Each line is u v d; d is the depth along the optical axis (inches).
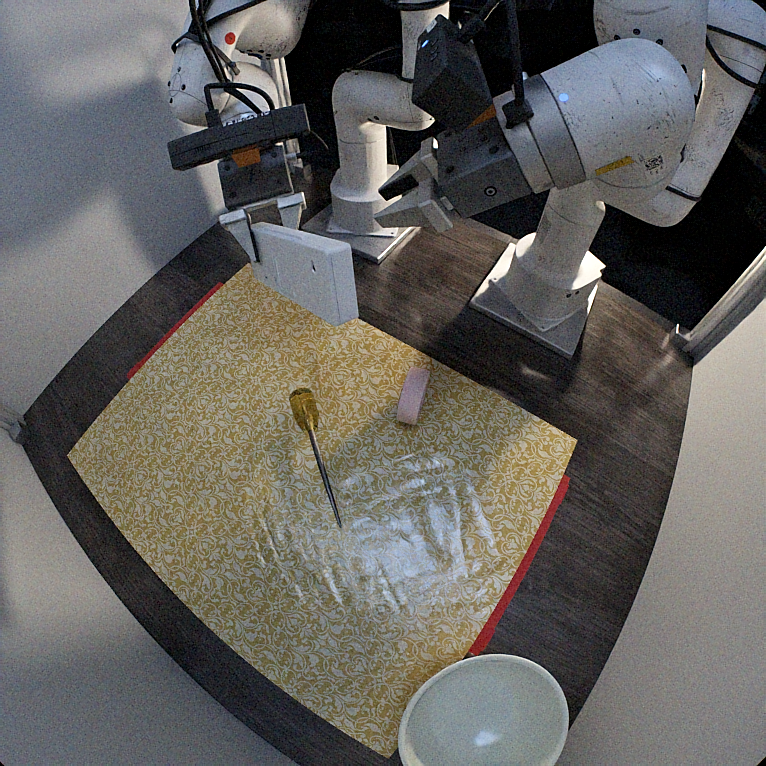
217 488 17.35
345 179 22.80
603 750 8.41
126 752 6.22
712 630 8.09
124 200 19.92
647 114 5.40
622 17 5.47
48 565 11.51
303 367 20.78
